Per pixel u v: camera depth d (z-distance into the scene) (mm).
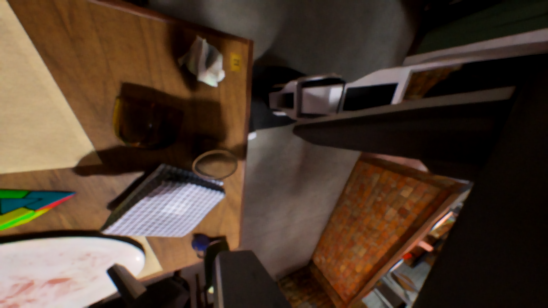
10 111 188
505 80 200
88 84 205
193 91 260
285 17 875
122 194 292
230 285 57
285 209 1863
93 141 235
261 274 68
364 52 1232
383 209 1830
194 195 294
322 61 1110
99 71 203
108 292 372
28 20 164
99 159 249
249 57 271
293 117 613
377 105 367
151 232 285
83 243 294
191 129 288
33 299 309
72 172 243
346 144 61
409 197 1588
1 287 273
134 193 275
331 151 1691
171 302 124
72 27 178
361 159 2073
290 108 658
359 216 2127
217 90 275
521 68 202
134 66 215
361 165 2017
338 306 2660
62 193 246
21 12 160
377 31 1188
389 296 2041
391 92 332
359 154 1984
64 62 187
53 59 183
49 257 283
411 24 1300
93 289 360
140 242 362
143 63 217
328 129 53
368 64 1311
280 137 1285
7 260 257
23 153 210
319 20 963
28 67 178
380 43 1257
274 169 1441
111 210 297
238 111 310
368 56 1269
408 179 1582
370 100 378
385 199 1800
